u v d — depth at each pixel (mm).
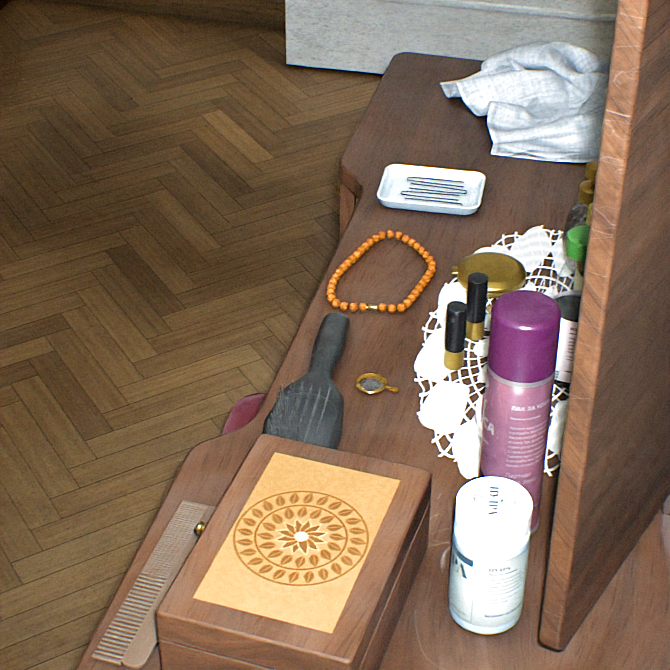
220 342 2603
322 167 3095
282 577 1032
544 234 1546
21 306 2689
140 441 2388
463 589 1084
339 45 3405
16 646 2040
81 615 2086
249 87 3385
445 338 1344
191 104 3318
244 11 3639
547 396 1105
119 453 2364
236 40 3584
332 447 1256
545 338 1067
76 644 2043
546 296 1088
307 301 2704
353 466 1126
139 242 2861
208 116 3273
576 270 1379
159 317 2663
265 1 3609
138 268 2789
